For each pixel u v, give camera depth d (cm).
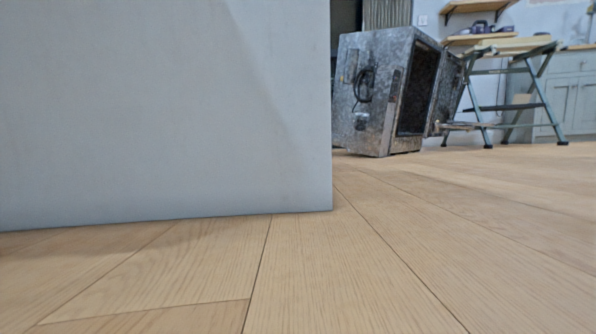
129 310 23.0
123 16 43.5
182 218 47.7
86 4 43.1
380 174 95.1
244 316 21.1
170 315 21.9
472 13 282.8
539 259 30.0
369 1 276.6
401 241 34.6
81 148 45.3
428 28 281.4
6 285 28.9
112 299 24.7
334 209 50.4
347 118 191.1
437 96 211.5
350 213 47.5
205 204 47.7
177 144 46.2
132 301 24.1
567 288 24.9
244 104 46.1
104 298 25.0
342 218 44.7
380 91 159.7
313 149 47.8
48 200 46.0
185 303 23.2
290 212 49.0
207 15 44.2
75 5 43.0
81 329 21.3
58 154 45.3
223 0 44.1
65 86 44.2
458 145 296.3
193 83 45.2
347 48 185.4
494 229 38.8
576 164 107.5
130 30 43.8
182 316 21.6
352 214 46.9
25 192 45.6
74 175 45.8
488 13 283.9
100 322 21.9
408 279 25.7
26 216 46.1
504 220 42.7
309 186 48.6
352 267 28.1
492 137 297.7
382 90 158.9
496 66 290.7
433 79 198.4
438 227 39.7
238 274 27.5
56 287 27.6
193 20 44.2
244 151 47.1
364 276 26.3
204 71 45.1
